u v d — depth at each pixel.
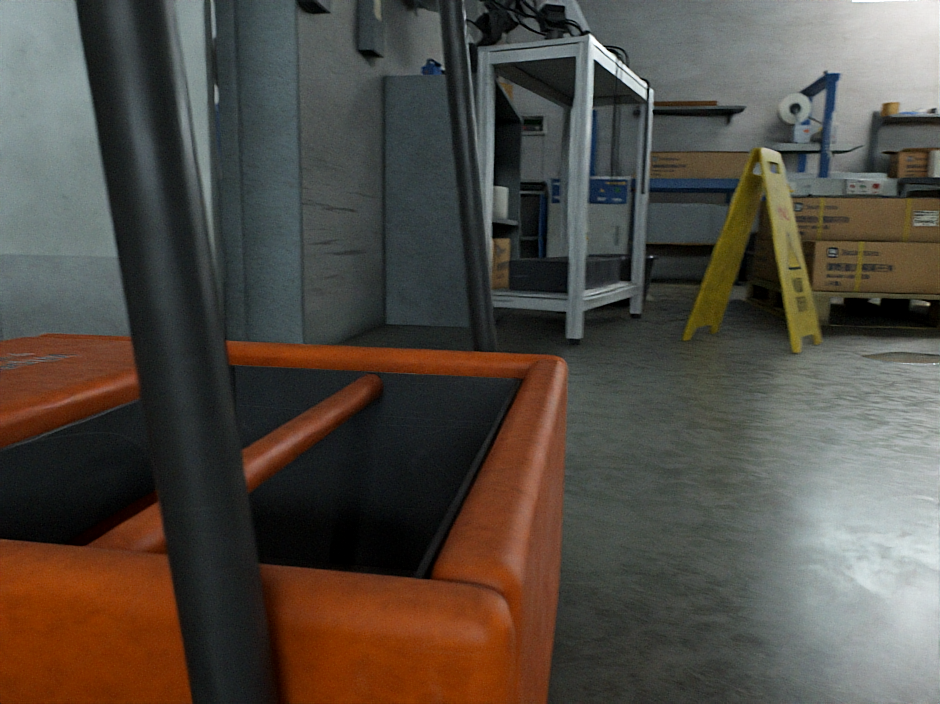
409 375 0.598
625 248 5.113
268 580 0.207
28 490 0.398
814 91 5.114
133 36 0.157
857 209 3.339
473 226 0.606
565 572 0.726
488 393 0.590
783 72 5.367
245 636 0.180
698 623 0.634
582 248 2.167
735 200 2.208
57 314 1.948
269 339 1.892
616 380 1.689
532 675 0.289
